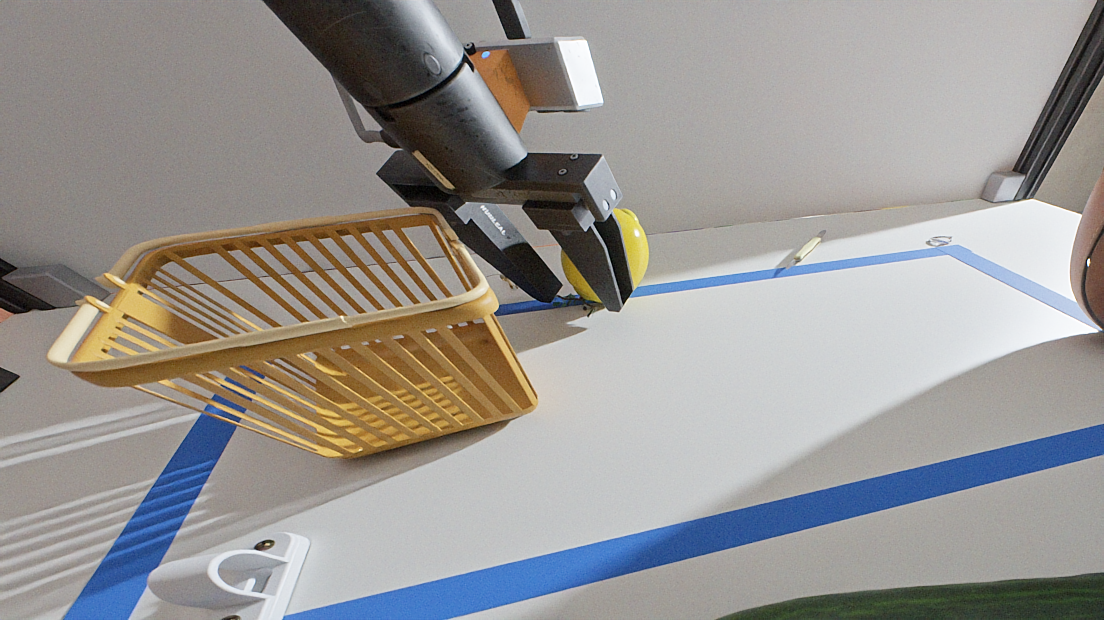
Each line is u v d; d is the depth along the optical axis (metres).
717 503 0.181
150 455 0.205
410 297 0.239
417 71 0.153
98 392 0.240
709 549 0.165
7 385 0.244
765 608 0.118
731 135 0.348
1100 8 0.335
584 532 0.171
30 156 0.257
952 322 0.282
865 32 0.313
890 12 0.307
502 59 0.182
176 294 0.325
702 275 0.337
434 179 0.193
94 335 0.134
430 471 0.195
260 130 0.273
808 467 0.194
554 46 0.175
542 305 0.305
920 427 0.212
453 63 0.158
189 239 0.188
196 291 0.190
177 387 0.147
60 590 0.156
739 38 0.297
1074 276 0.235
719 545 0.166
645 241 0.274
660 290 0.320
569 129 0.316
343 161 0.297
